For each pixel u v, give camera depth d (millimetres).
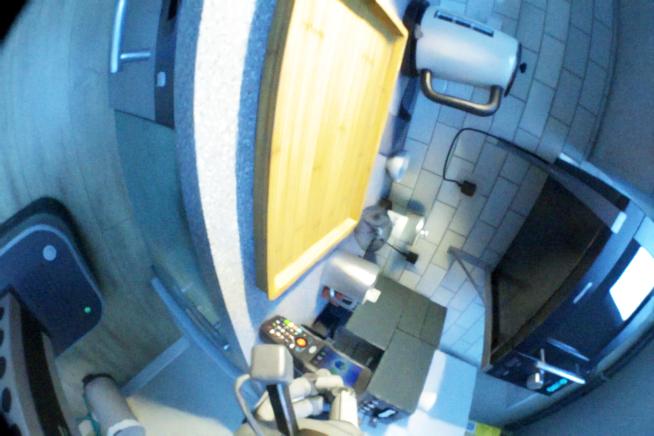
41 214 248
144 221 523
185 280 464
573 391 607
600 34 178
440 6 400
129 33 186
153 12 135
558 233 332
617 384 376
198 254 206
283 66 130
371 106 326
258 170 185
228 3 87
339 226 422
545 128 417
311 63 175
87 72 296
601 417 349
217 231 180
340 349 658
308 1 128
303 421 103
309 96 197
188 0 77
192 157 136
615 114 234
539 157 435
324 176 296
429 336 603
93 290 441
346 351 615
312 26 149
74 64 231
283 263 295
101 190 544
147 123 258
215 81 116
